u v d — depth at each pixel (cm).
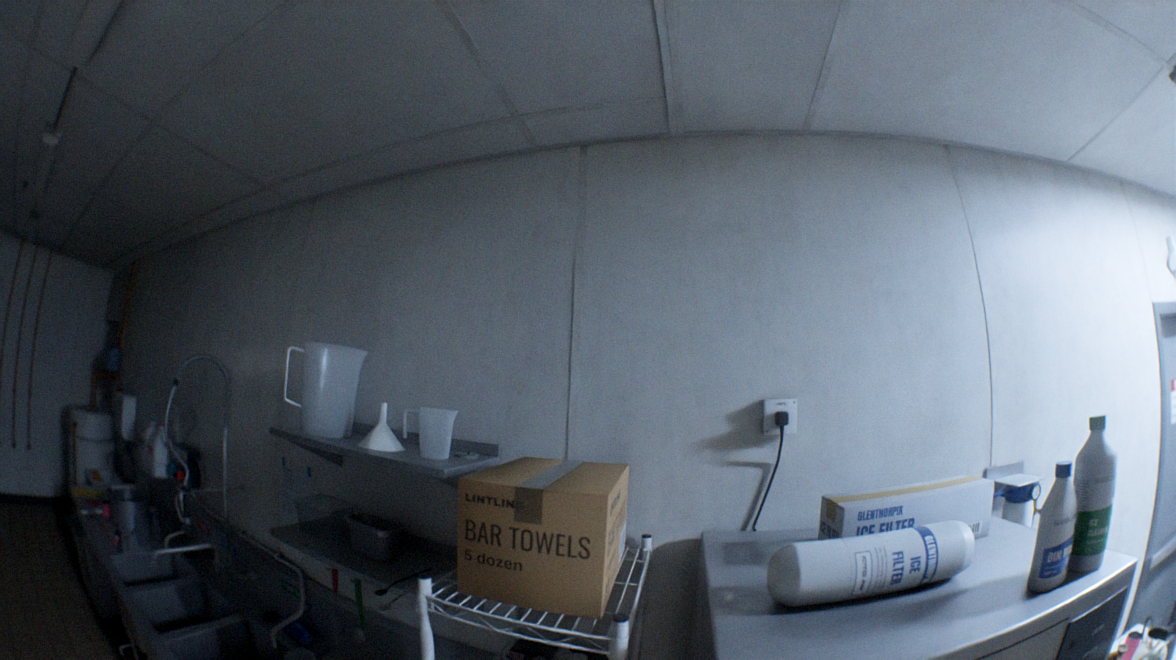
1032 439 63.1
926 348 81.1
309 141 113.8
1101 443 22.6
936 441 75.0
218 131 99.2
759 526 84.4
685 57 82.3
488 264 120.3
